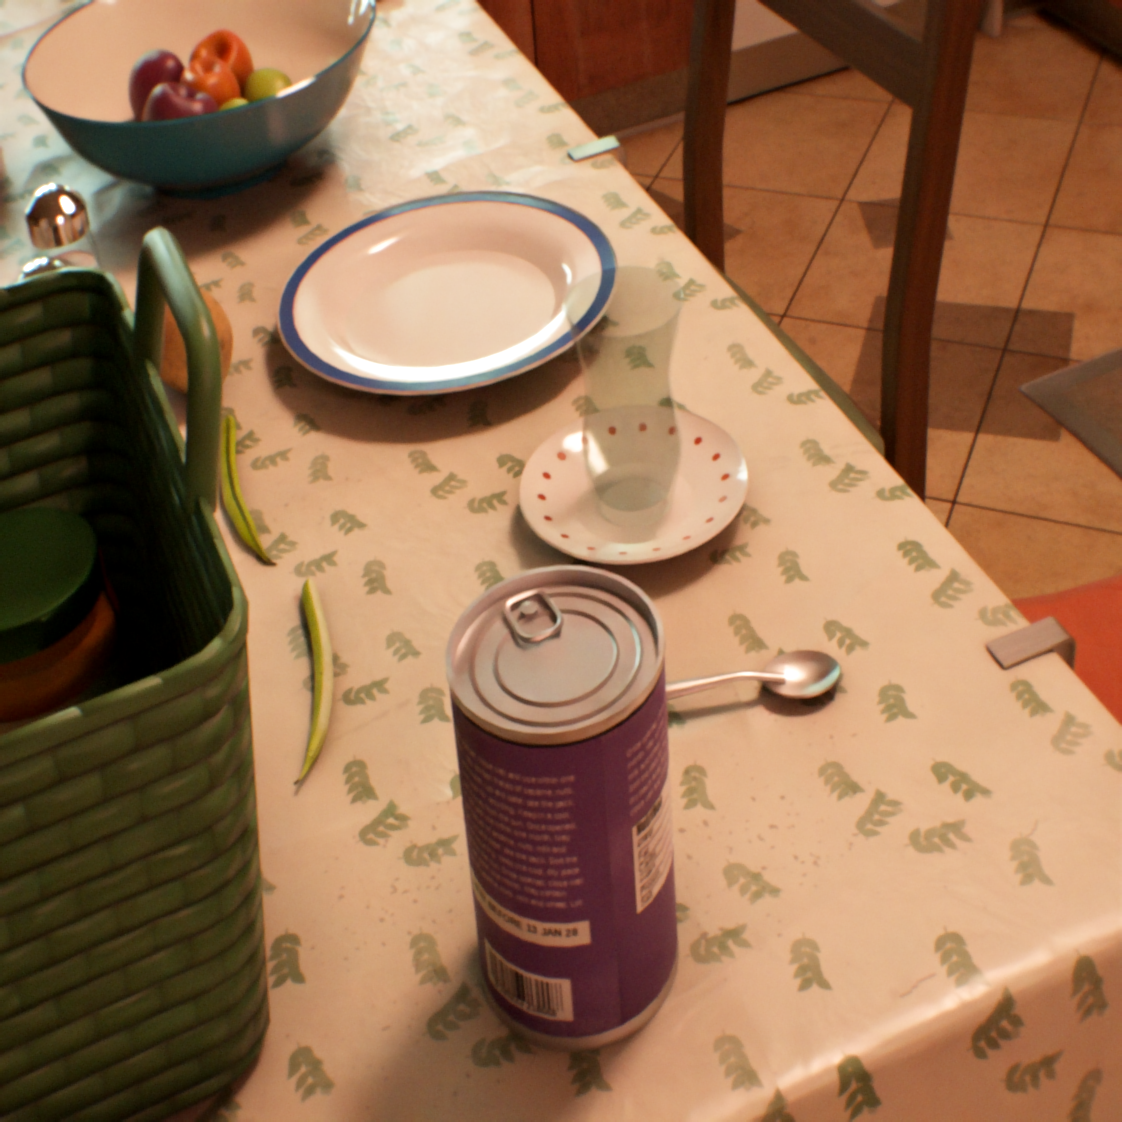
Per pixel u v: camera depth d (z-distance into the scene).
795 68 3.138
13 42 1.358
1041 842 0.649
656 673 0.554
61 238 0.918
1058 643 0.727
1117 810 0.657
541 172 1.102
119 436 0.720
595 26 2.890
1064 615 1.238
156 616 0.720
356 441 0.894
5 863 0.511
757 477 0.837
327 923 0.653
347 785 0.707
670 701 0.725
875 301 2.571
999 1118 0.617
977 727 0.697
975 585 0.762
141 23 1.205
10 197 1.150
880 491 0.819
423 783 0.703
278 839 0.688
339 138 1.169
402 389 0.885
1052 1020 0.612
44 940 0.531
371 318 0.972
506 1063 0.598
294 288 0.975
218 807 0.538
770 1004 0.606
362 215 1.081
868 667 0.729
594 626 0.580
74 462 0.728
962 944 0.617
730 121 3.070
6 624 0.625
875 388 2.400
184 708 0.513
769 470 0.840
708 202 1.694
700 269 0.991
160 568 0.683
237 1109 0.594
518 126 1.156
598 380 0.914
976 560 2.103
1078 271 2.579
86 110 1.156
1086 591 1.253
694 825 0.672
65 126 1.057
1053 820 0.656
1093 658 1.198
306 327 0.943
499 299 0.974
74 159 1.185
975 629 0.740
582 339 0.947
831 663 0.724
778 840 0.662
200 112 1.086
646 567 0.793
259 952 0.587
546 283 0.981
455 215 1.024
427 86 1.218
